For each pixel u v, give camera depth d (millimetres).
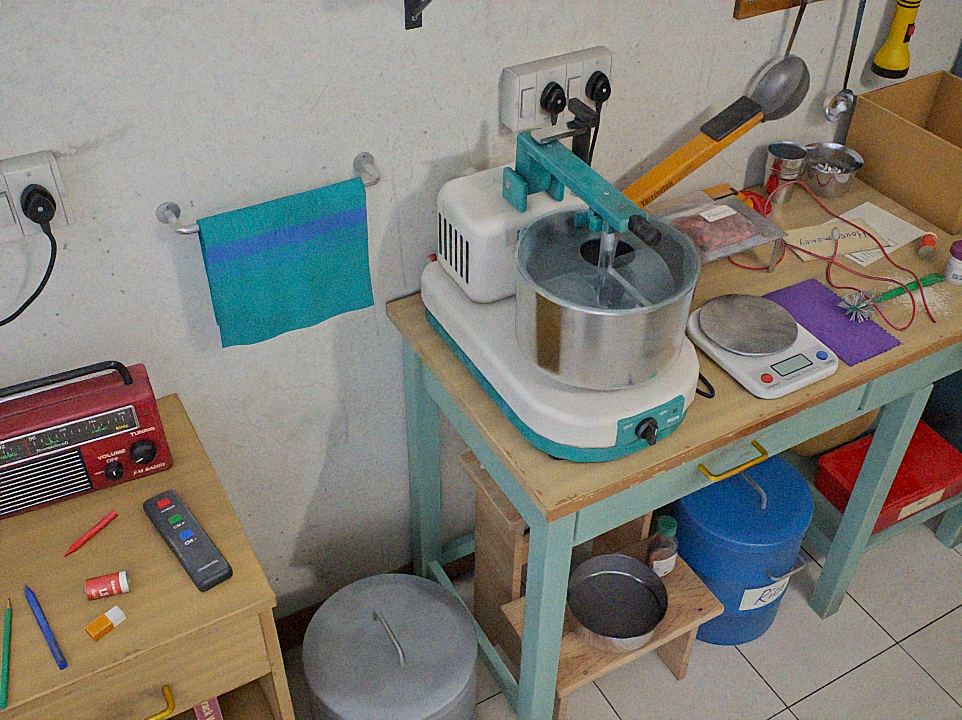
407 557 2026
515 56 1434
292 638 1990
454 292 1438
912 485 1994
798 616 2086
